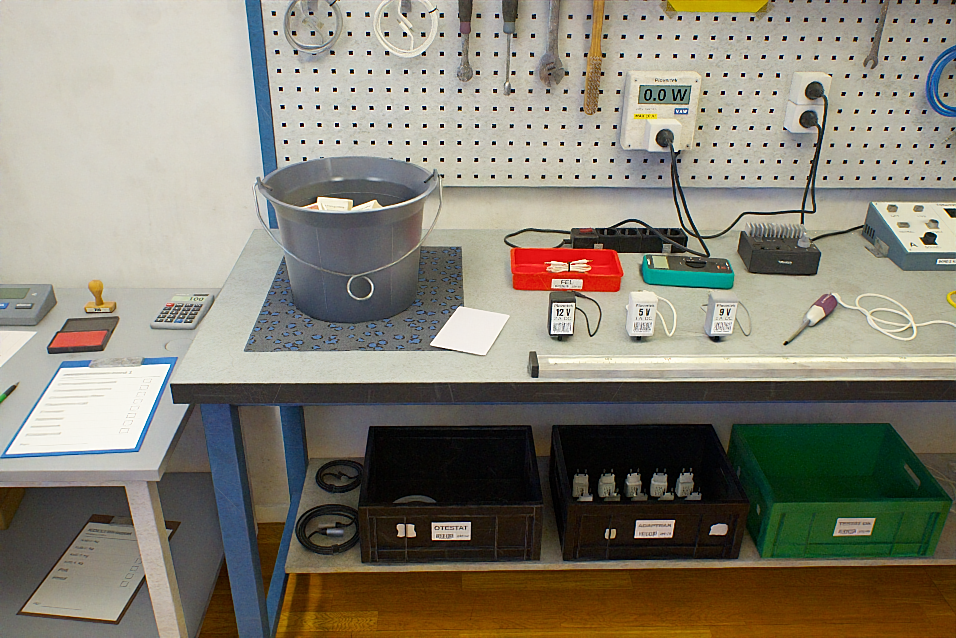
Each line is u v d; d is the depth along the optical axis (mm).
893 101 1830
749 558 1900
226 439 1438
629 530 1848
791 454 2112
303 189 1599
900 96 1826
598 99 1807
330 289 1472
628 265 1762
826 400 1385
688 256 1809
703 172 1892
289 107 1793
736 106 1824
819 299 1558
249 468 2283
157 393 1583
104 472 1387
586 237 1800
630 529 1847
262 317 1526
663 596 2140
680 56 1770
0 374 1642
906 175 1912
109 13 1724
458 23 1724
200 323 1842
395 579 2177
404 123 1817
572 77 1783
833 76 1800
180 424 1508
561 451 1964
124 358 1680
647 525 1842
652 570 2220
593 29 1705
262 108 1787
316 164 1614
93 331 1774
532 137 1841
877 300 1632
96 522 2026
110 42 1751
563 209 1959
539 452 2290
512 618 2068
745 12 1732
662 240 1809
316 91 1779
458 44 1743
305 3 1696
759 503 1920
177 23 1737
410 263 1517
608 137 1847
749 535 1967
